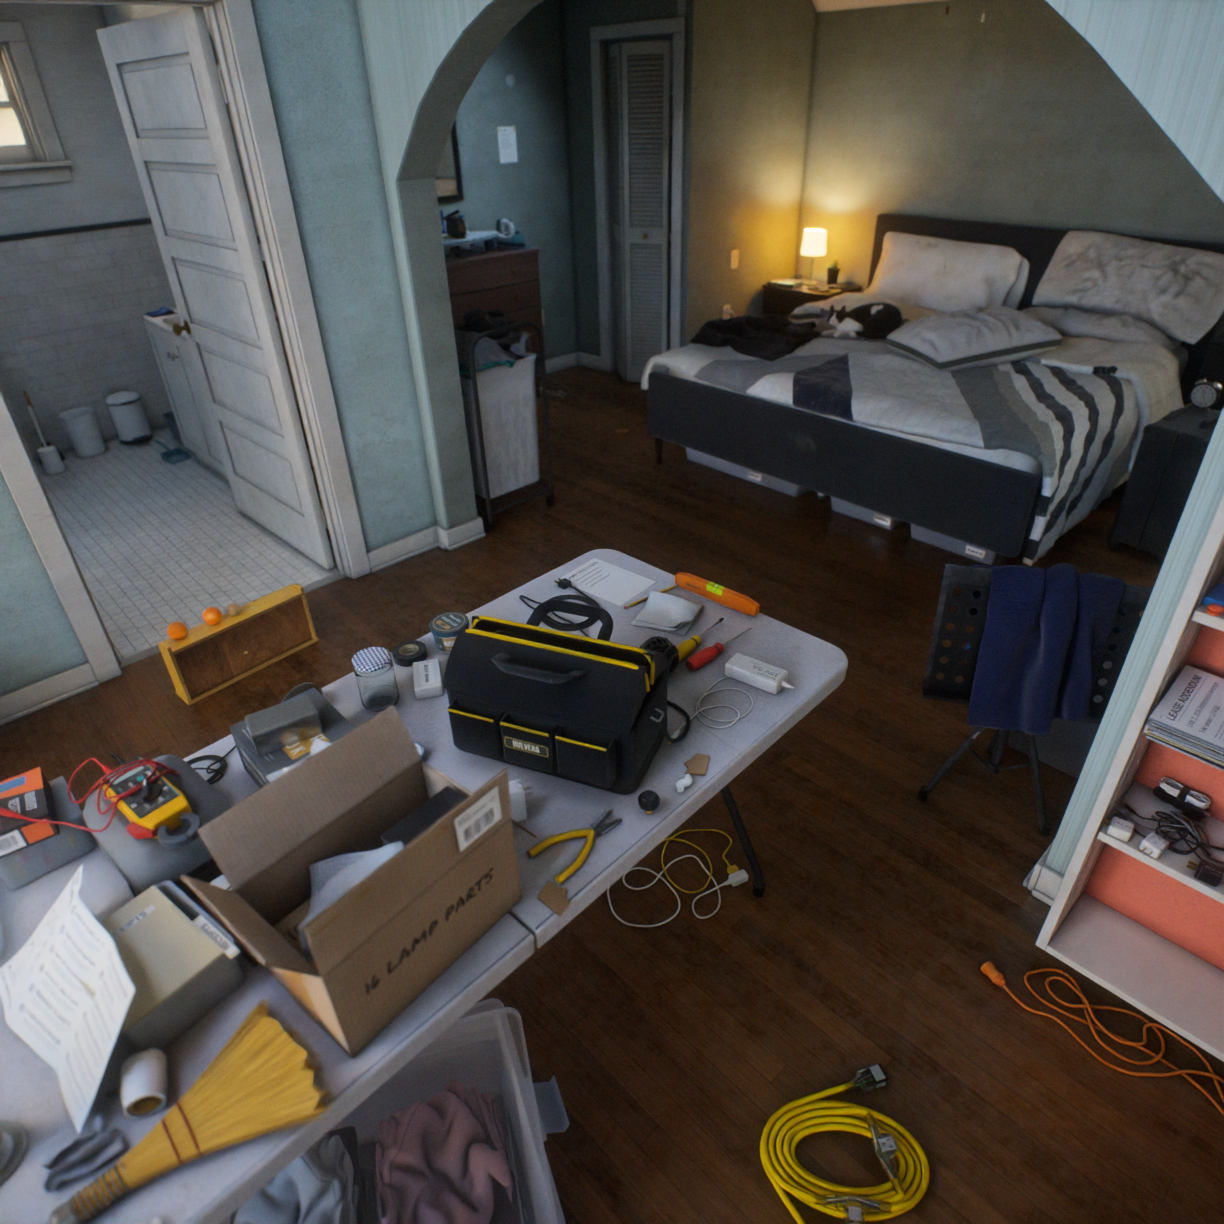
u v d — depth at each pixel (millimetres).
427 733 1531
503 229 5101
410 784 1217
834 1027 1781
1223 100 1227
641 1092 1676
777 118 5138
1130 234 4298
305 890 1118
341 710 1596
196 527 3986
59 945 1050
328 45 2663
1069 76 4217
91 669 2883
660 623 1813
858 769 2454
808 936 1976
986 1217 1467
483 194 5127
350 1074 996
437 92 2629
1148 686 1447
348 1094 981
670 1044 1760
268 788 1064
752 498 4089
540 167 5335
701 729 1520
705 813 2323
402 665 1712
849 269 5547
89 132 4420
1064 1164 1536
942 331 3774
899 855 2175
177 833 1174
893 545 3635
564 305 5907
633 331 5557
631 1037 1776
